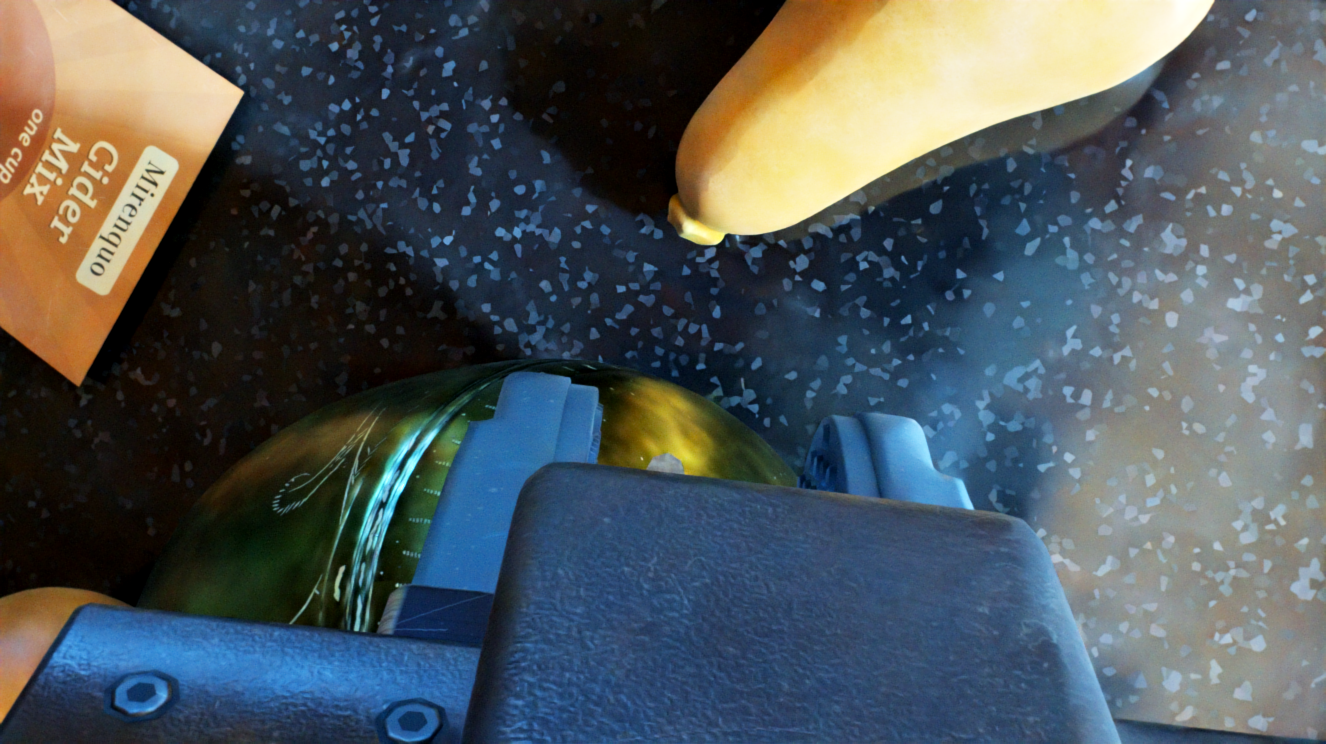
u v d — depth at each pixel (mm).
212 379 320
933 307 279
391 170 307
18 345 332
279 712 85
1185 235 267
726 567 68
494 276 302
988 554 72
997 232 276
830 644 64
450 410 200
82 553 330
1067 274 273
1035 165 274
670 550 69
